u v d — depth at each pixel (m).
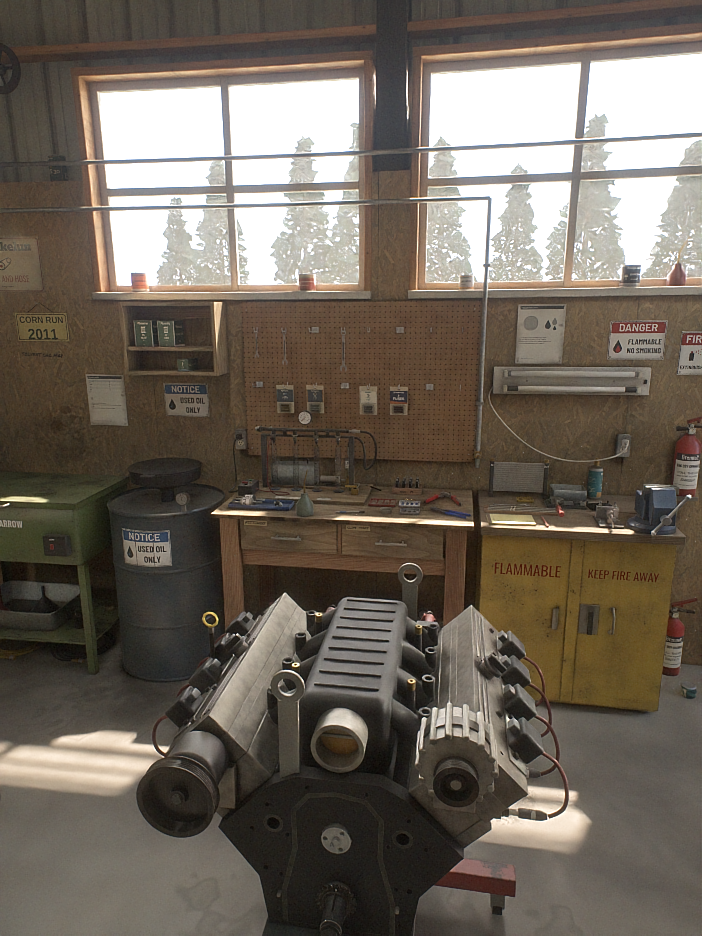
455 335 3.223
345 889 1.180
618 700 2.996
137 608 3.234
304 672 1.341
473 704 1.198
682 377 3.123
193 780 1.053
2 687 3.286
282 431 3.291
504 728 1.217
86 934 2.008
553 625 2.933
